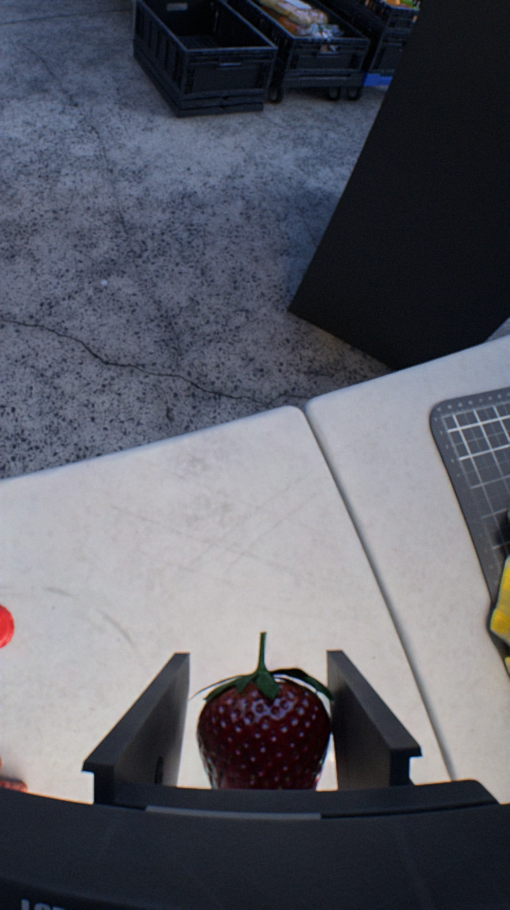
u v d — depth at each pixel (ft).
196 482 1.141
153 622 0.976
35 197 5.178
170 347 4.220
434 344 3.669
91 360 4.139
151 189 5.278
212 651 0.943
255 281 4.627
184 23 6.630
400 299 3.586
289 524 1.088
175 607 0.993
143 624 0.973
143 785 0.192
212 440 1.197
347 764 0.259
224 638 0.957
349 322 4.089
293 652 0.938
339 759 0.288
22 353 4.161
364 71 6.005
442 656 0.912
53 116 6.026
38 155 5.575
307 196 5.326
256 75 5.740
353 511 1.108
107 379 4.049
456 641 0.927
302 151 5.794
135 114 6.078
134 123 5.963
